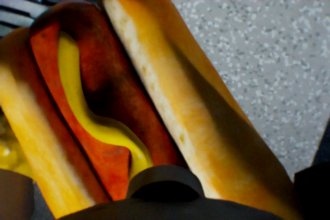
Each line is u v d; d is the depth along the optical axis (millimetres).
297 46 322
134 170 127
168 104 127
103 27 130
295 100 341
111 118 126
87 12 129
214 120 131
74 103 123
